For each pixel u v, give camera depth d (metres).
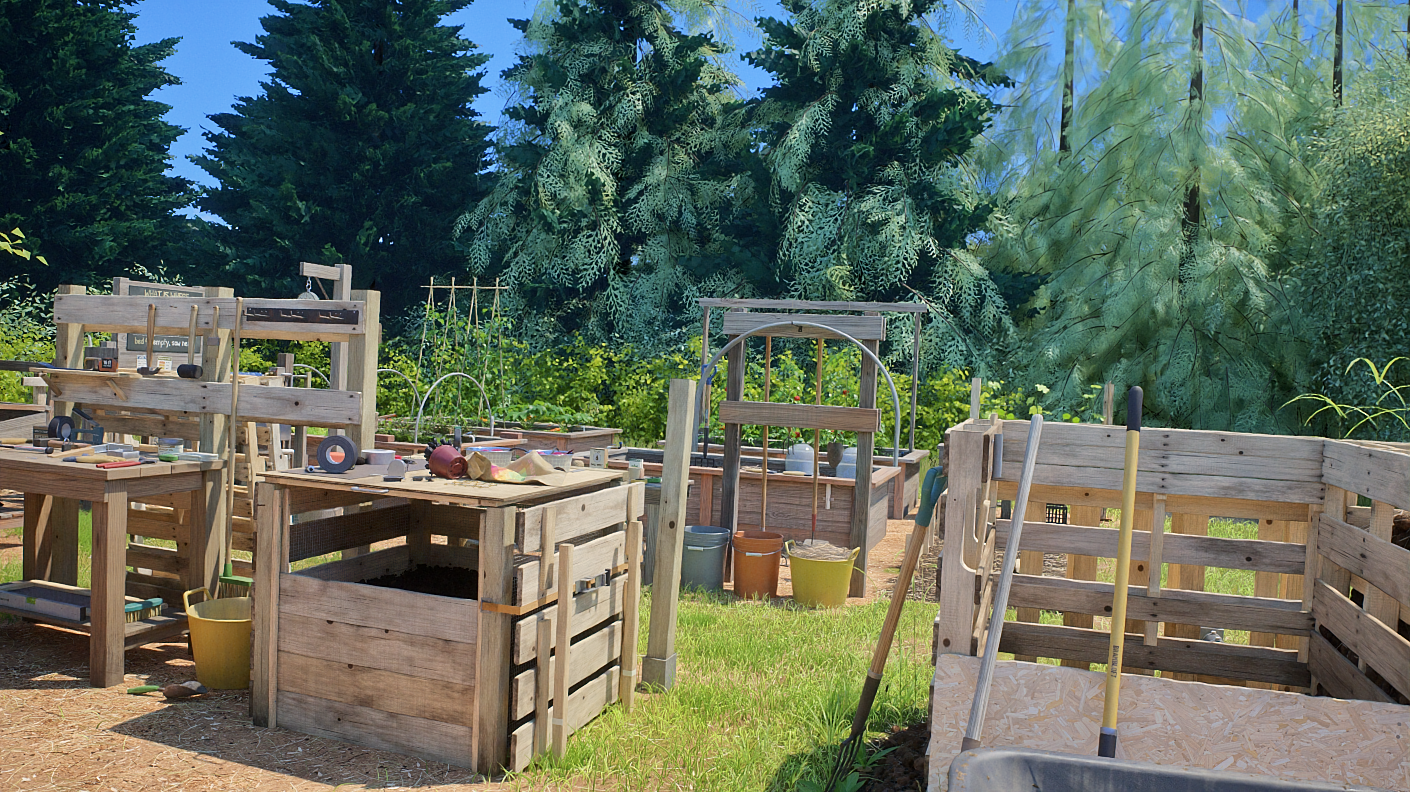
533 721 3.296
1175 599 3.481
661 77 19.177
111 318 4.628
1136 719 2.568
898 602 2.911
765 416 6.265
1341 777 2.411
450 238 18.898
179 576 5.153
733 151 19.524
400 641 3.348
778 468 8.816
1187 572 3.717
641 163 18.086
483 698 3.219
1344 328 13.420
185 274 18.649
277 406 4.313
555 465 3.928
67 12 16.726
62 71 16.455
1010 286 15.734
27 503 4.596
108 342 8.119
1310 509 3.406
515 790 3.111
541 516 3.275
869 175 16.226
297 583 3.483
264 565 3.499
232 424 4.348
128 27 19.632
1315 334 12.932
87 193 16.998
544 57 17.944
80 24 17.087
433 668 3.307
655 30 20.527
